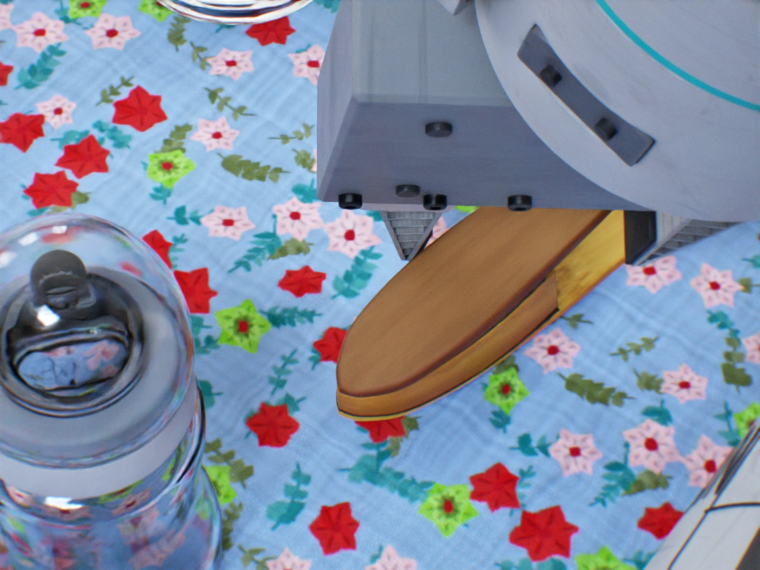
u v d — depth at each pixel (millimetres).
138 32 707
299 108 688
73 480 499
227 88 693
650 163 395
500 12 406
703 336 635
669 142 381
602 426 617
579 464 610
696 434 615
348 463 610
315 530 597
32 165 674
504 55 412
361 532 597
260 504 602
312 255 653
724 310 641
